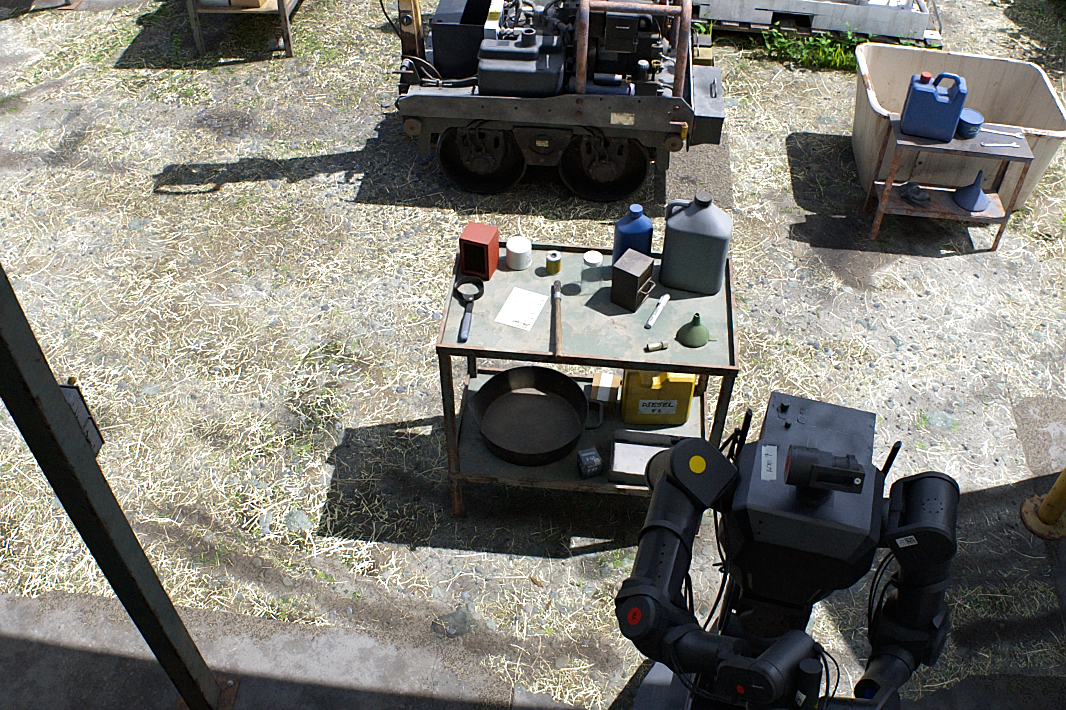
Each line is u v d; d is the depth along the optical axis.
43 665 2.878
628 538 3.260
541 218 4.380
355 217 4.374
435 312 3.971
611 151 4.230
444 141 4.401
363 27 5.553
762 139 4.829
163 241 4.259
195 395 3.656
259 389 3.681
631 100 4.019
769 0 5.271
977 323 3.969
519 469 3.177
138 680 2.863
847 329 3.934
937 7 5.898
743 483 1.699
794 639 1.453
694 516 1.697
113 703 2.807
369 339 3.865
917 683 2.888
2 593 3.044
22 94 5.119
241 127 4.859
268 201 4.443
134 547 2.221
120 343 3.834
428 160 4.667
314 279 4.096
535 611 3.071
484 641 2.991
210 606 3.054
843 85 5.203
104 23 5.650
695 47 4.415
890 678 1.692
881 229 4.371
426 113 4.157
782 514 1.650
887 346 3.872
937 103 3.842
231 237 4.278
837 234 4.340
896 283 4.127
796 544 1.647
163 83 5.158
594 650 2.975
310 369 3.754
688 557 1.688
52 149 4.751
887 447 3.525
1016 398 3.682
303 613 3.047
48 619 2.989
